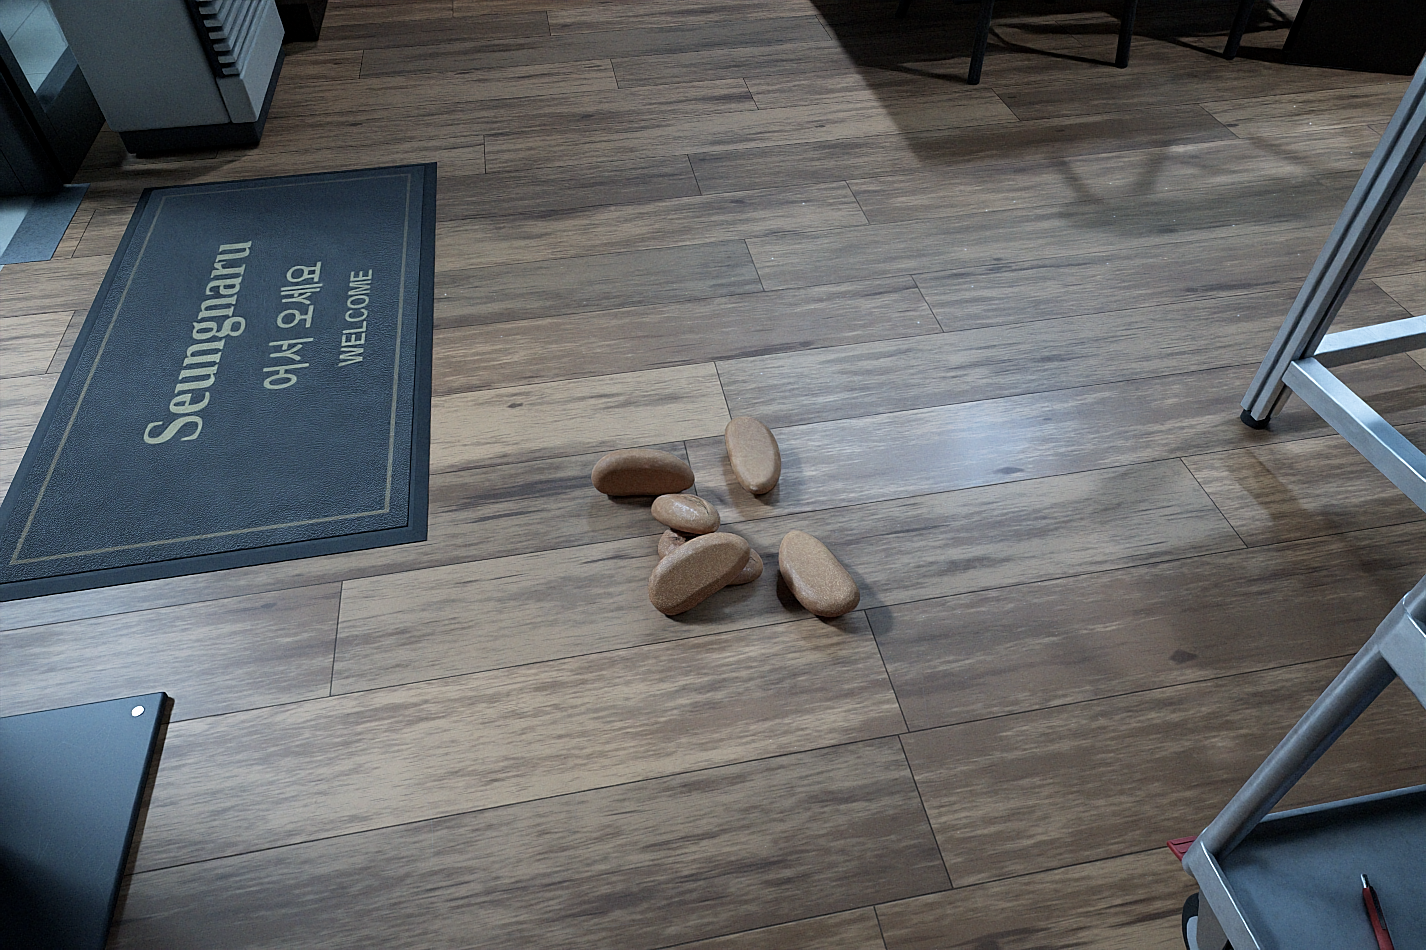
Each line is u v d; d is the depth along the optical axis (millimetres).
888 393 1533
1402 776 1073
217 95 2022
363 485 1384
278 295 1714
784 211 1923
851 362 1588
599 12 2664
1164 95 2277
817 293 1726
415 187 1979
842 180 2009
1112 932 958
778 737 1109
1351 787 1064
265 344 1615
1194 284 1737
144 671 1178
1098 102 2254
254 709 1140
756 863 1008
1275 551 1300
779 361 1591
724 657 1186
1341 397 1309
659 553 1277
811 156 2082
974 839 1024
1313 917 823
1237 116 2198
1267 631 1209
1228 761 1086
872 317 1674
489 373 1573
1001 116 2208
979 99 2271
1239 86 2307
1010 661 1180
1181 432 1465
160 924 970
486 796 1061
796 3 2703
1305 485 1386
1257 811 774
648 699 1145
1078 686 1155
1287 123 2171
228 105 2038
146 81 1976
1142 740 1105
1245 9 2344
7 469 1423
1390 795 877
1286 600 1243
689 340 1632
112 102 1993
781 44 2504
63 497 1371
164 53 1945
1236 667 1173
